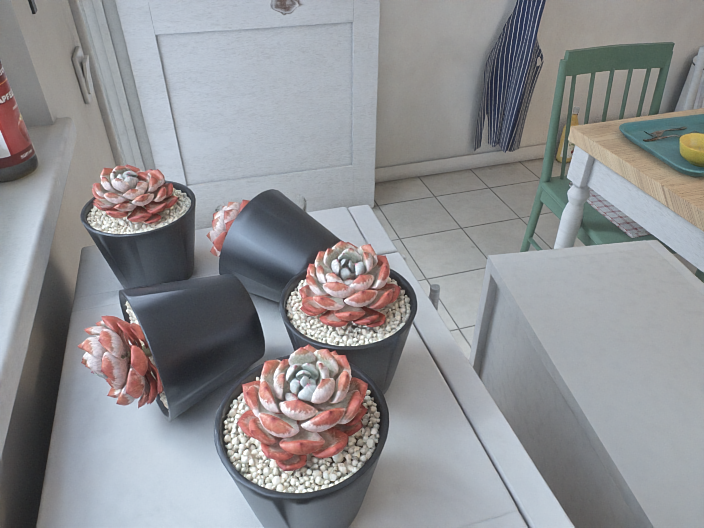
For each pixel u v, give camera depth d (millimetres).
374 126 2401
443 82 2658
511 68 2679
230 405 361
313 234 519
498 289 1065
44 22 815
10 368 414
